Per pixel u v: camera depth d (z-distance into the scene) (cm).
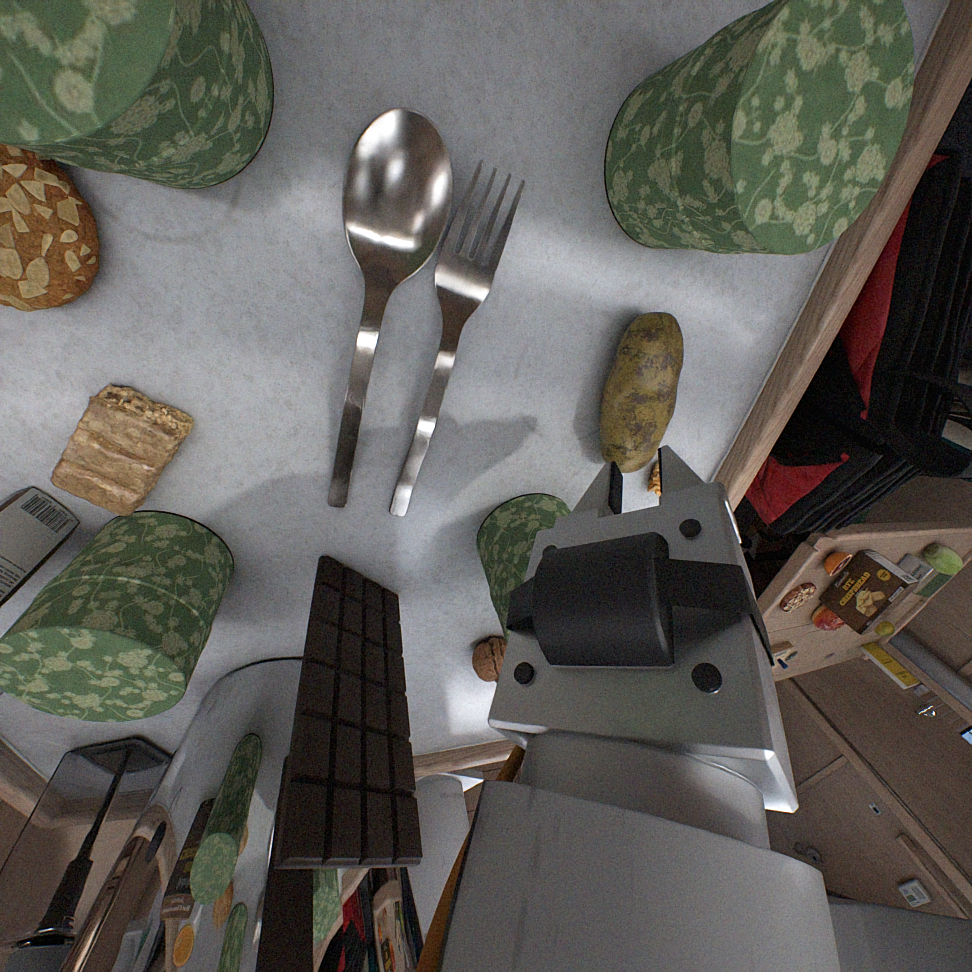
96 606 14.4
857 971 5.5
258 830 18.0
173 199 13.5
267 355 17.4
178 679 16.3
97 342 15.2
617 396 20.9
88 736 28.5
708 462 29.2
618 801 6.6
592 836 5.8
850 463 25.5
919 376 20.0
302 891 16.5
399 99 13.7
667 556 10.4
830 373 25.3
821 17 9.0
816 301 22.7
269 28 11.6
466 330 19.3
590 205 17.5
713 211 12.4
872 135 11.0
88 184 12.5
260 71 11.1
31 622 13.2
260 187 14.0
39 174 11.0
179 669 16.0
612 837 5.7
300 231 15.2
